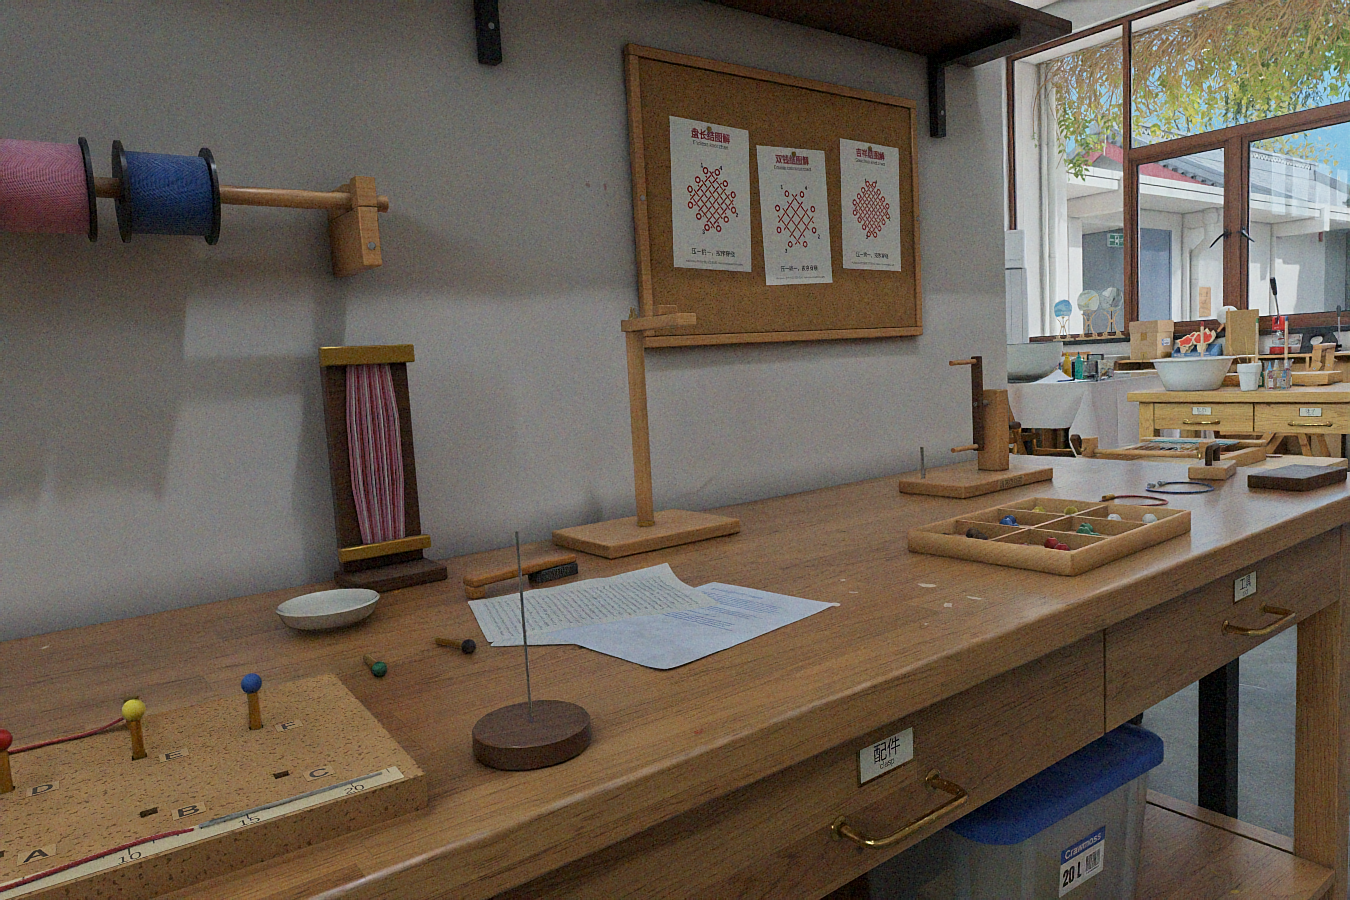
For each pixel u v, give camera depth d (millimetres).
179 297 909
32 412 841
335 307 1002
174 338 908
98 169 862
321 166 985
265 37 945
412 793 451
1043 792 1124
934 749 727
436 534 1086
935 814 668
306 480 992
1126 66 6970
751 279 1355
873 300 1523
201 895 396
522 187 1132
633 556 1039
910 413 1616
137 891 385
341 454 955
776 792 621
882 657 651
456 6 1069
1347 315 6019
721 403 1347
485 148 1100
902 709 625
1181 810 1521
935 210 1630
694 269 1289
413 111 1044
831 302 1462
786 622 747
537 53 1136
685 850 574
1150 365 6989
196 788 453
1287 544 1037
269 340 962
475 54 1086
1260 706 2320
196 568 930
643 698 598
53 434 851
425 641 754
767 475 1412
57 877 376
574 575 962
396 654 724
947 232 1655
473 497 1113
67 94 845
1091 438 1900
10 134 820
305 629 784
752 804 607
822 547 1029
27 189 736
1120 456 1894
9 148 734
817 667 638
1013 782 800
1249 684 2467
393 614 846
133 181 782
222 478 941
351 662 710
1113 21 7018
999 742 783
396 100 1031
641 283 1235
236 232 938
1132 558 896
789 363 1428
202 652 760
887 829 696
